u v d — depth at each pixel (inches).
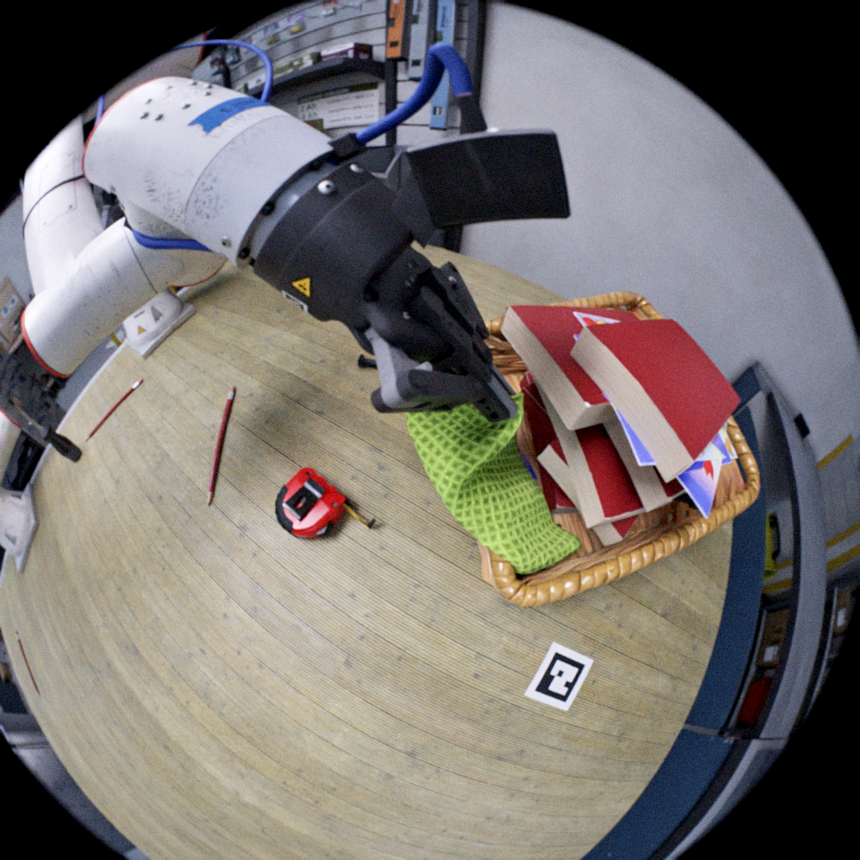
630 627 9.51
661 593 10.01
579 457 8.36
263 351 15.79
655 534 8.88
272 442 13.18
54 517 10.77
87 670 7.13
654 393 5.01
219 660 9.02
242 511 11.77
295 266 3.71
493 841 4.97
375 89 14.84
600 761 6.60
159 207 2.40
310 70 9.02
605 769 6.27
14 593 7.15
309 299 4.35
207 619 9.72
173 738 6.80
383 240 3.58
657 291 22.62
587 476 8.01
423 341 5.00
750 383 17.10
